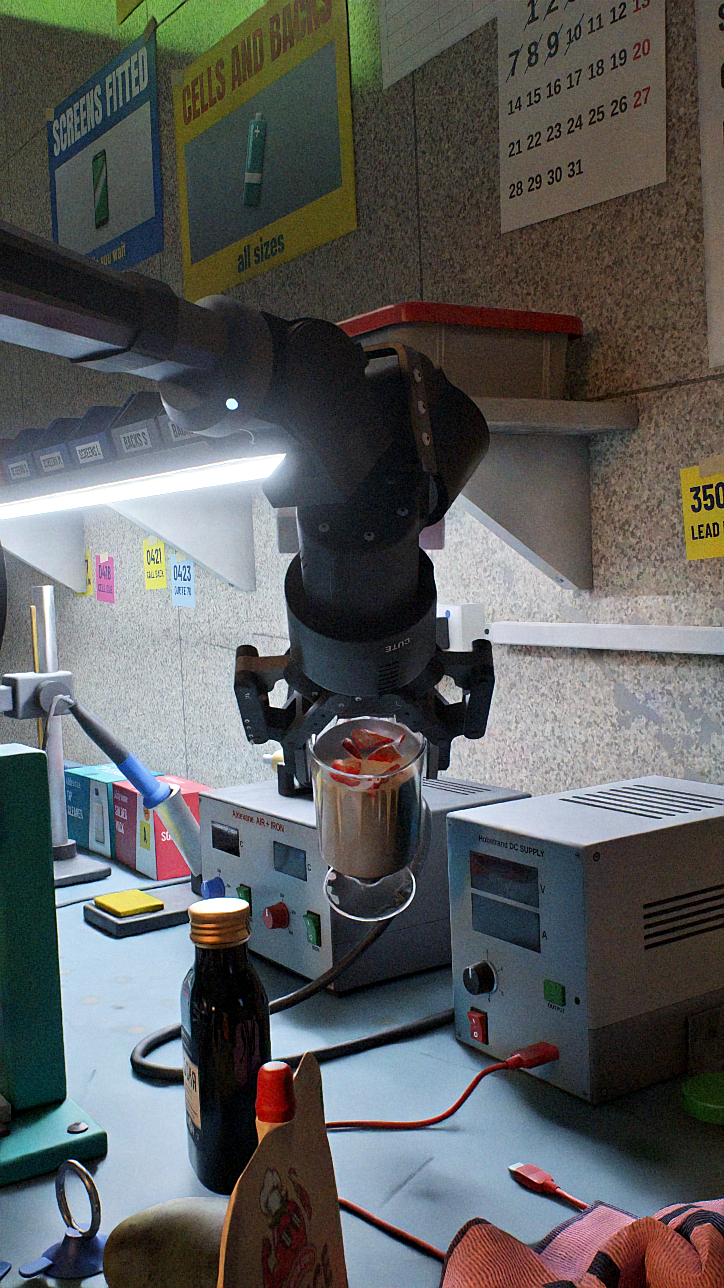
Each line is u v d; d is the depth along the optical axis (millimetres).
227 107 1564
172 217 1714
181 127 1671
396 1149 677
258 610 1592
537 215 1115
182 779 1374
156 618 1850
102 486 1449
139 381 1841
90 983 971
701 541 988
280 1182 267
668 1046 747
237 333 500
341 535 565
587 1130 689
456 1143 681
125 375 1881
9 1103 700
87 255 1965
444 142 1218
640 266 1022
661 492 1020
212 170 1608
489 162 1166
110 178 1872
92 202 1934
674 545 1013
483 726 696
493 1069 718
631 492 1047
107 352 474
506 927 769
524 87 1118
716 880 766
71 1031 871
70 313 443
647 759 1054
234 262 1578
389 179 1297
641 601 1047
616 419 1019
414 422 574
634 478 1044
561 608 1127
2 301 425
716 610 982
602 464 1073
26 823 705
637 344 1030
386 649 603
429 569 623
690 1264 465
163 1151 686
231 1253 238
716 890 767
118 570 1955
